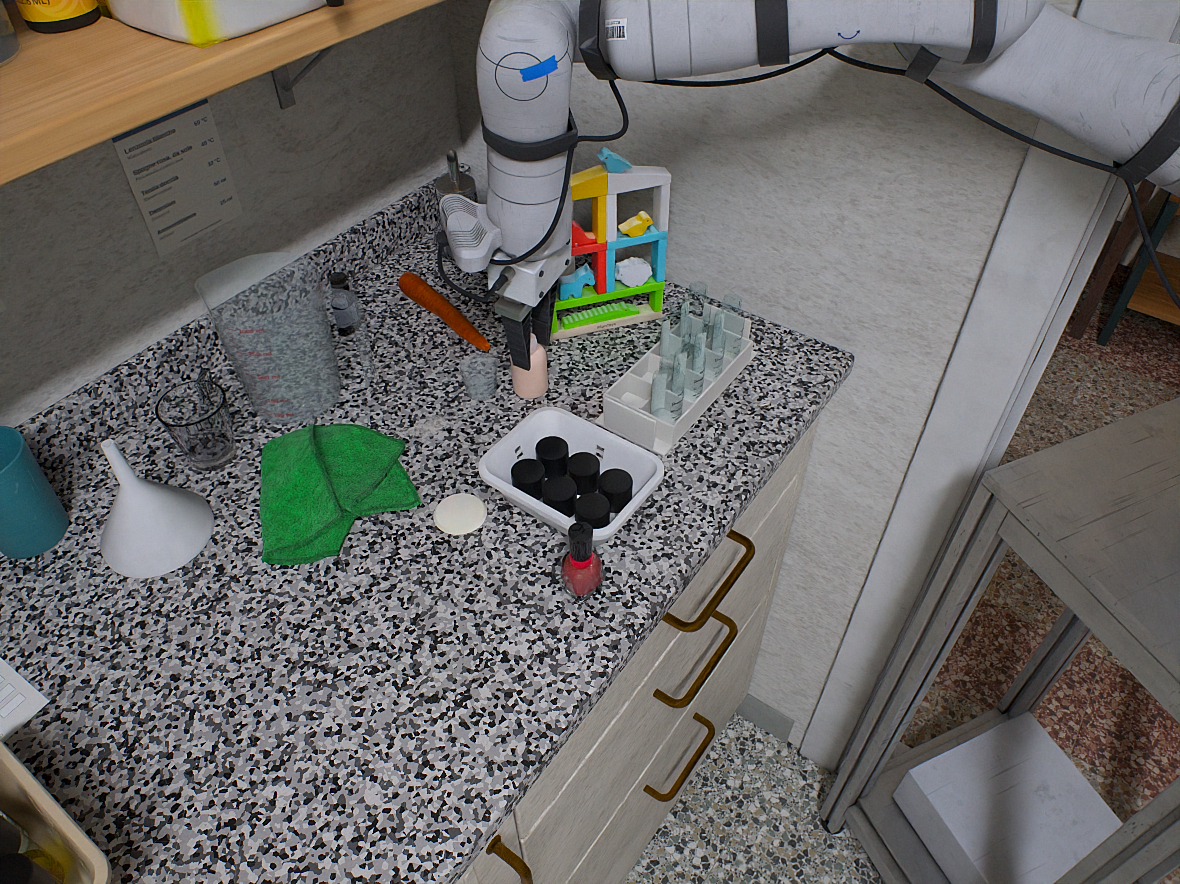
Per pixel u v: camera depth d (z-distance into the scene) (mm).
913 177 808
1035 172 729
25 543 744
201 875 568
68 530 782
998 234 781
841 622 1273
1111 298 2565
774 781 1519
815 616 1303
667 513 795
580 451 830
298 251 997
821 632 1317
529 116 624
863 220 867
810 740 1504
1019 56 612
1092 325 2468
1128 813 1468
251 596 730
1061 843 1196
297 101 908
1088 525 787
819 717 1442
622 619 713
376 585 738
